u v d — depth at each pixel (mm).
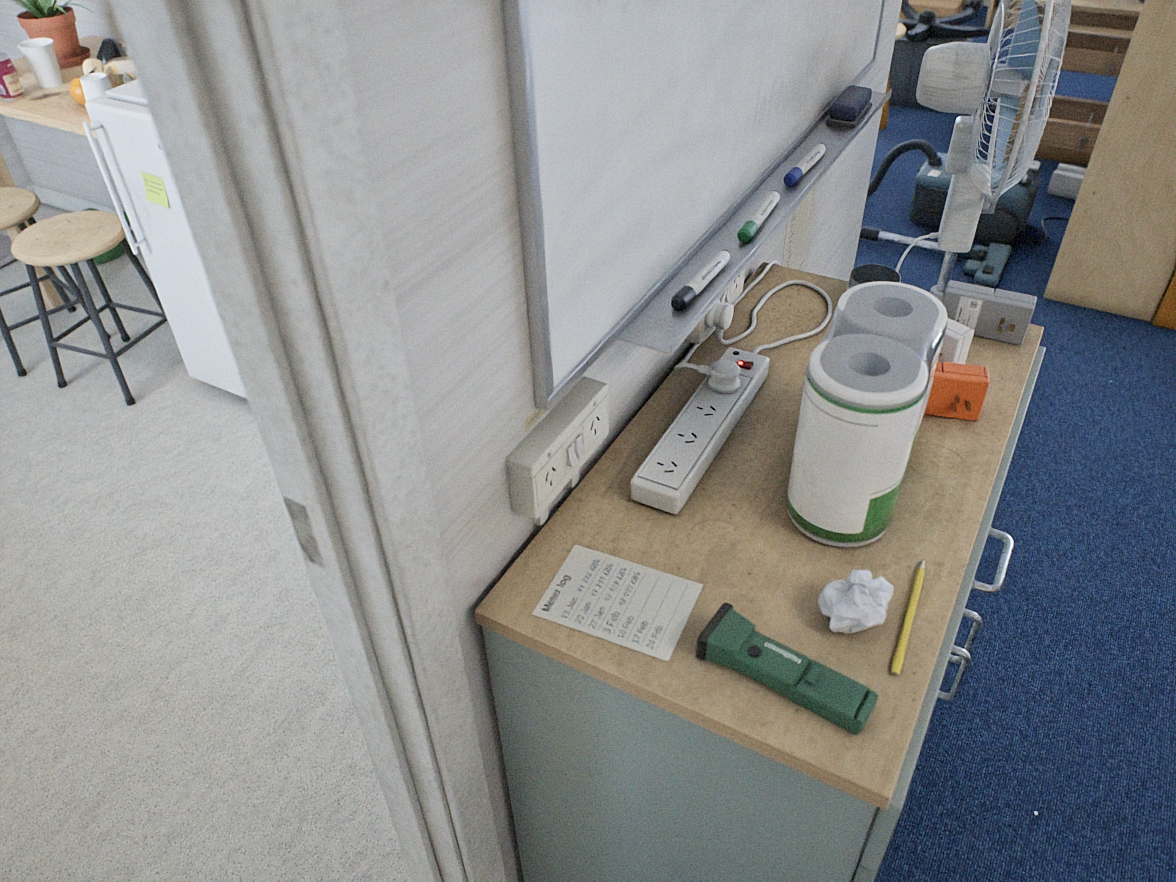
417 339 720
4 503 2319
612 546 987
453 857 1121
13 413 2611
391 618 818
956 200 1698
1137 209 2654
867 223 3370
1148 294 2775
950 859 1562
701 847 995
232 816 1656
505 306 823
